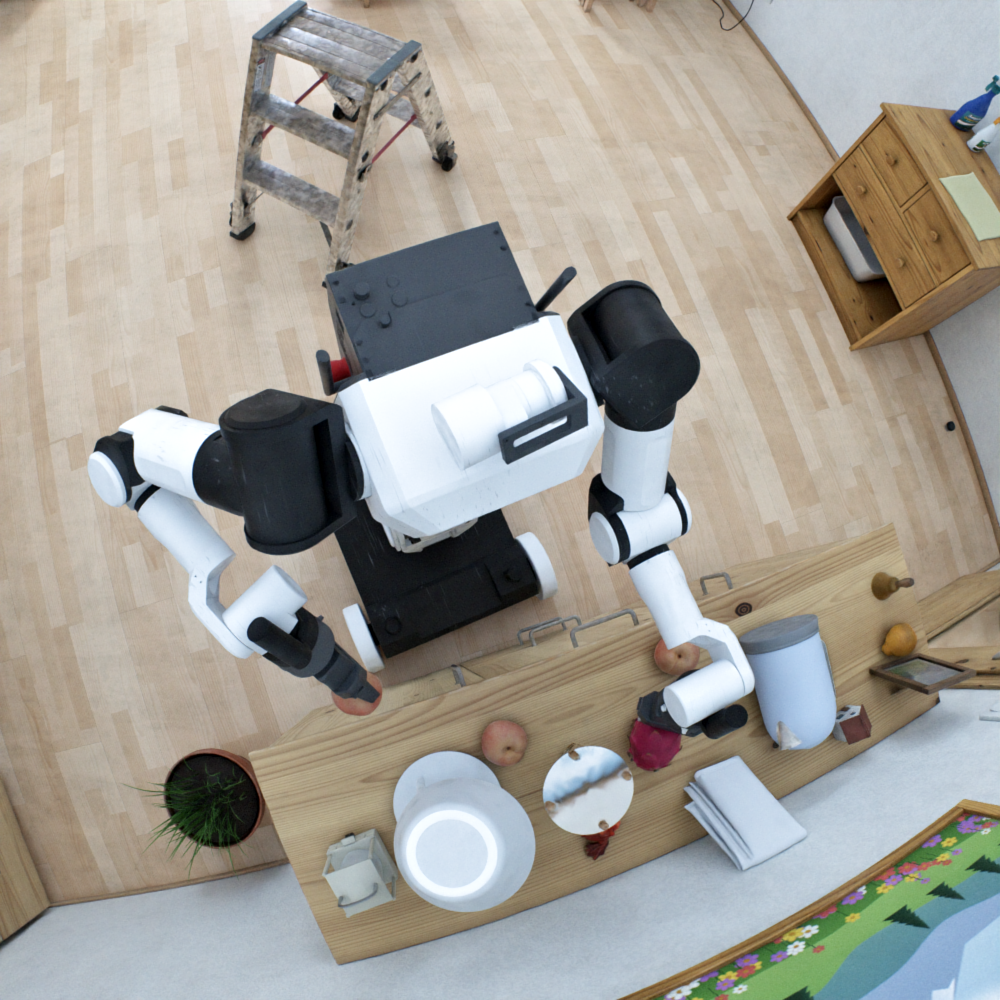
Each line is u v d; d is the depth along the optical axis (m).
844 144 2.538
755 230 2.479
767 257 2.463
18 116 2.118
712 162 2.513
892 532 1.369
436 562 1.910
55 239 2.062
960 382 2.421
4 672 1.801
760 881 0.940
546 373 0.615
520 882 0.860
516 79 2.450
